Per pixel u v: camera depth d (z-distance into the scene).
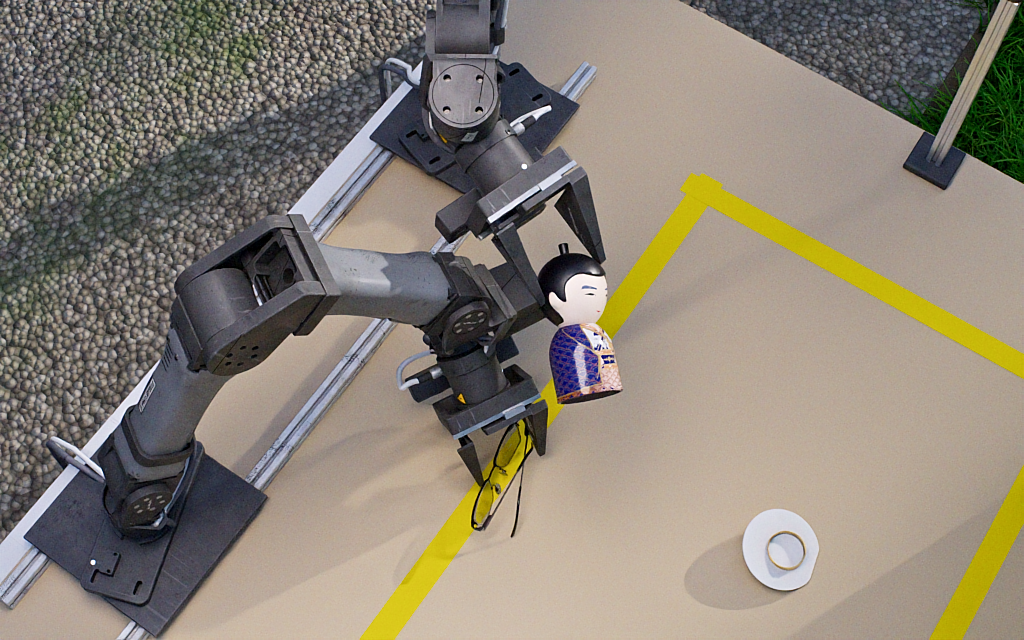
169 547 1.469
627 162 1.743
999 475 1.553
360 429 1.567
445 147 1.330
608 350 1.318
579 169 1.296
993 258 1.688
